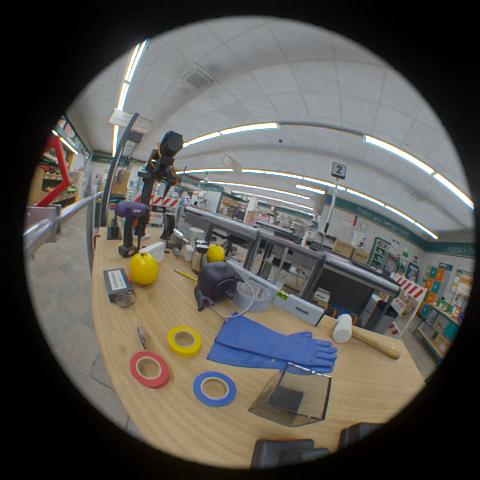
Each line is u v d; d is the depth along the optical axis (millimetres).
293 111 1518
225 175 8025
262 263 2237
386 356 139
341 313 1217
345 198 4274
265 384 134
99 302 135
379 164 1612
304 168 3877
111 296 162
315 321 325
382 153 1263
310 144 2413
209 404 72
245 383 132
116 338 103
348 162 2324
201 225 2122
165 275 367
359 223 4028
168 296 287
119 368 60
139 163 6043
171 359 134
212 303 292
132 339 125
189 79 839
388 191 2223
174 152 314
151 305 229
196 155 5077
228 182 8906
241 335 233
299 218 12960
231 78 922
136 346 118
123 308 172
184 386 95
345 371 144
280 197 10244
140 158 5617
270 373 160
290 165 4070
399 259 2962
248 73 796
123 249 327
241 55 440
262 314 344
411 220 2010
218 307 323
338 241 1811
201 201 3423
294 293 1689
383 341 210
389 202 2666
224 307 331
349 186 3533
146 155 5114
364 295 1403
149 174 310
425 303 1165
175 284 347
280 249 4446
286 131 2253
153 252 370
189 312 267
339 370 152
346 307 1545
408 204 1872
